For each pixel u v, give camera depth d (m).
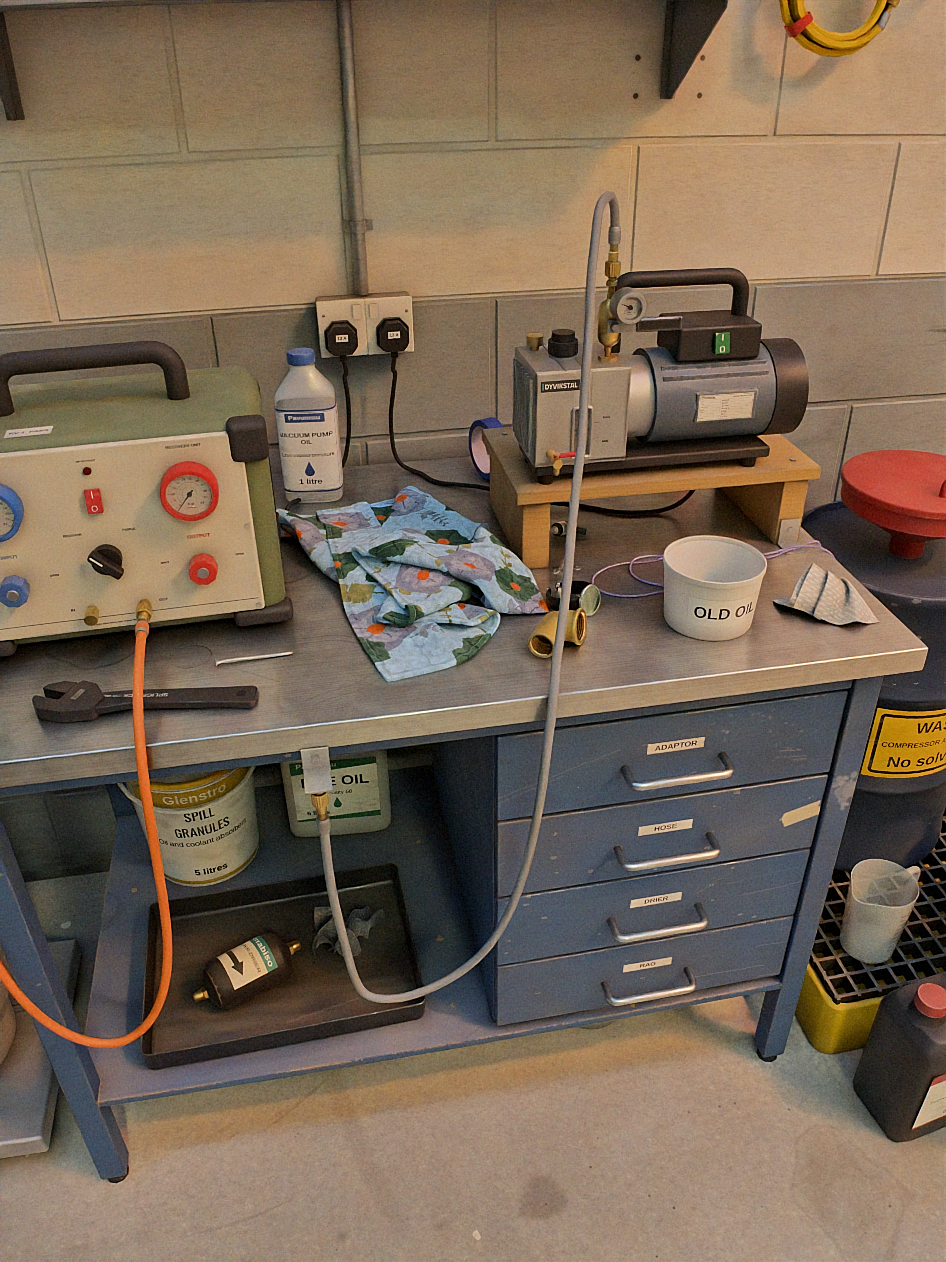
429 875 1.737
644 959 1.437
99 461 1.057
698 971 1.479
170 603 1.164
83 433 1.061
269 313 1.519
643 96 1.455
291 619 1.242
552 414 1.231
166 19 1.290
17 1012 1.655
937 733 1.658
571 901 1.339
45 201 1.374
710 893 1.388
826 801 1.329
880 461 1.648
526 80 1.414
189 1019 1.479
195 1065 1.418
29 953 1.191
